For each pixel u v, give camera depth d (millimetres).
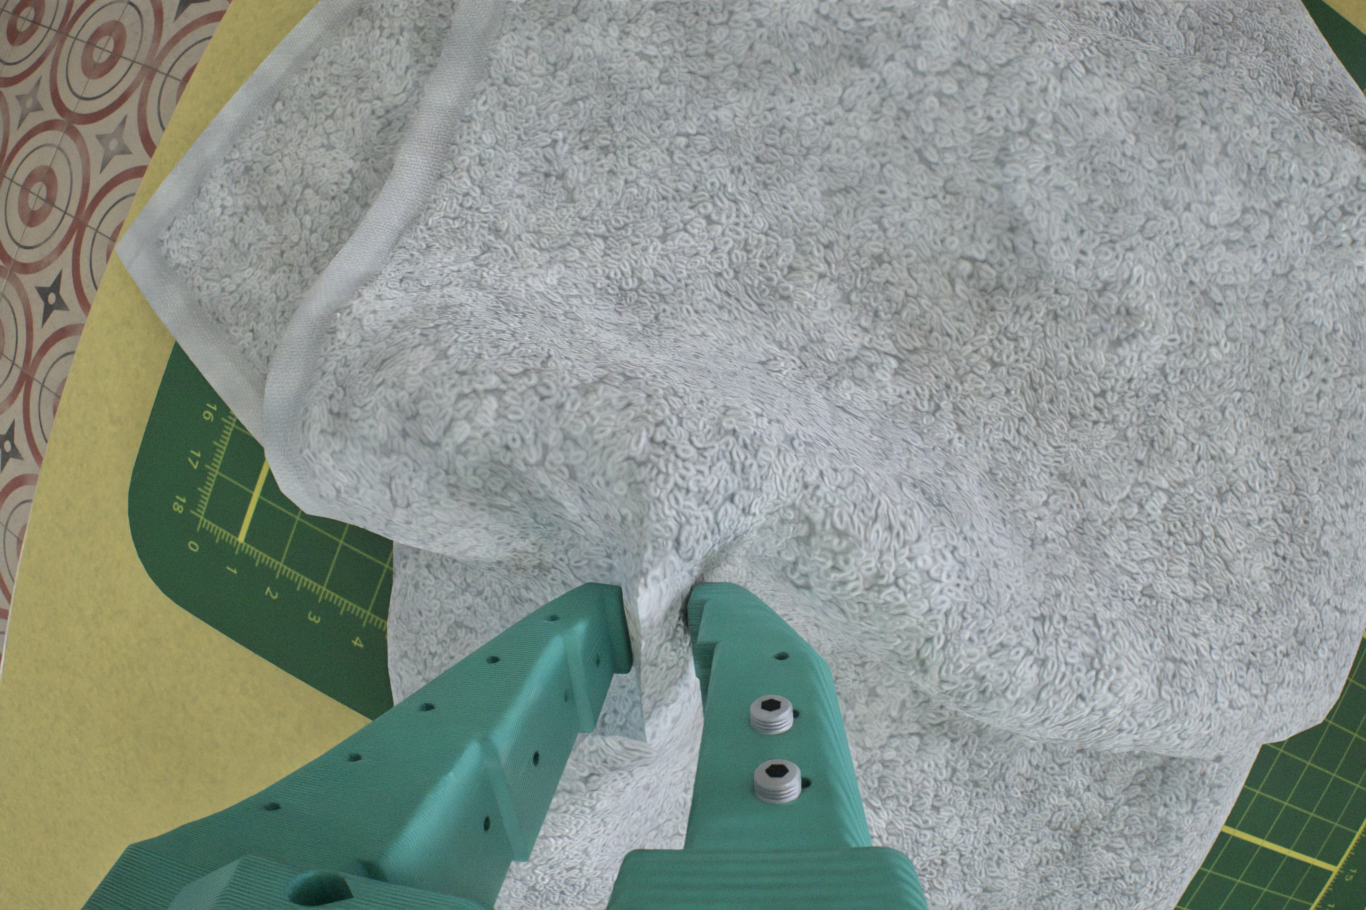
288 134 161
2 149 937
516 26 140
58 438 176
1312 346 119
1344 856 169
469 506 115
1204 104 115
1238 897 170
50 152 935
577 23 136
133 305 173
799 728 84
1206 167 116
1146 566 123
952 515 116
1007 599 113
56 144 933
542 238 139
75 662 180
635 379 110
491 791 88
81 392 175
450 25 158
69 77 926
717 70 133
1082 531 125
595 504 107
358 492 117
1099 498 127
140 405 174
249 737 179
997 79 122
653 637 107
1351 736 166
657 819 141
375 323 124
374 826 72
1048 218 123
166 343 173
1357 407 119
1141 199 120
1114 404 127
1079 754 143
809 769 78
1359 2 156
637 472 103
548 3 137
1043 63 120
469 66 143
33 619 180
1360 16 156
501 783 88
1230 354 122
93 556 178
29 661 181
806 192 133
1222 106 114
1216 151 116
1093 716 113
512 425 108
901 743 144
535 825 94
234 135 162
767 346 133
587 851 133
